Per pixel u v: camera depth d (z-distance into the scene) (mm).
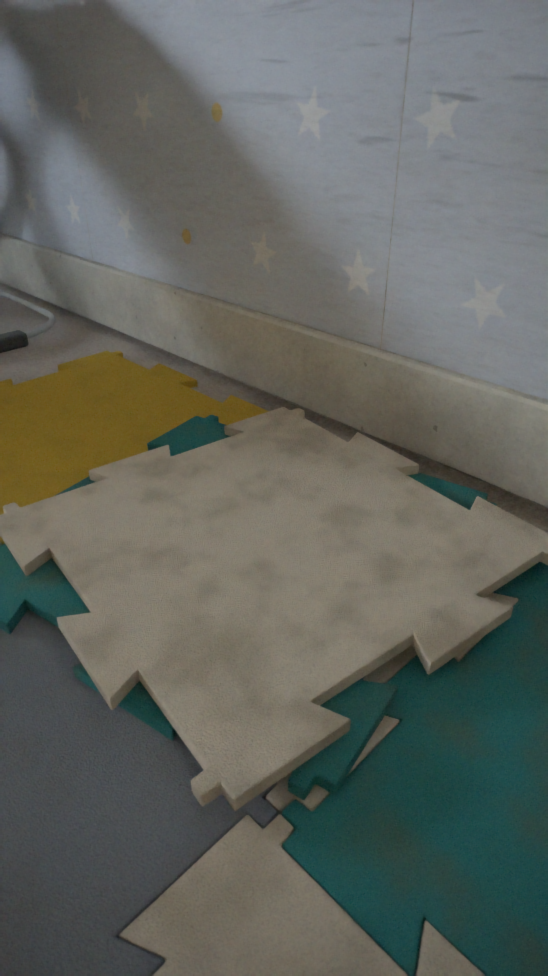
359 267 595
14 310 1024
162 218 777
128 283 863
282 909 267
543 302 485
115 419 664
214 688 341
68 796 310
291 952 254
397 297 578
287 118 589
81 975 247
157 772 321
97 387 735
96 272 911
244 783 294
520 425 525
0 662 383
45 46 814
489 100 457
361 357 619
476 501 495
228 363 773
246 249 693
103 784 315
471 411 553
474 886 275
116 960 252
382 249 570
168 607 394
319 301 648
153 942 257
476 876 278
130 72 717
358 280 602
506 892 273
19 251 1062
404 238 549
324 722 323
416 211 532
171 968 249
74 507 489
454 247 520
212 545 448
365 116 532
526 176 459
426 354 580
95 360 808
